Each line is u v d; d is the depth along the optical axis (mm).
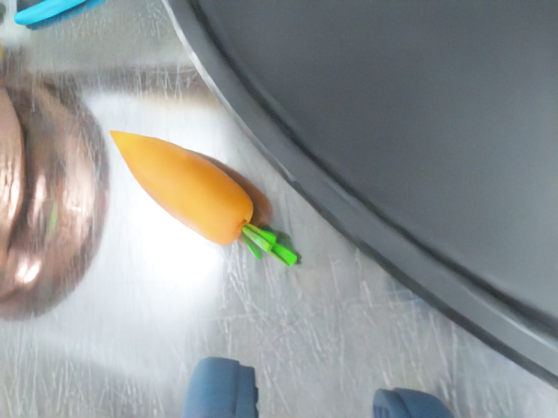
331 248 265
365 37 105
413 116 96
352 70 105
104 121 377
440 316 232
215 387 94
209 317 292
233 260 293
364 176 98
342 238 264
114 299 331
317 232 271
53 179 390
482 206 86
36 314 363
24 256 385
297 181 94
